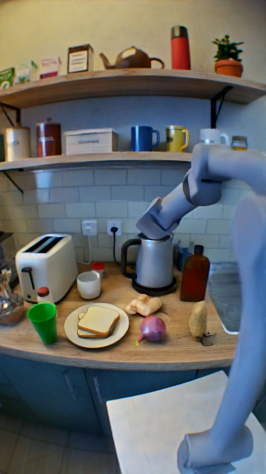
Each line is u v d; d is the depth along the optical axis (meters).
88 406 0.679
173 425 0.352
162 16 0.616
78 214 0.972
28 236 1.024
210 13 0.585
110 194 0.933
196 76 0.553
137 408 0.397
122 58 0.575
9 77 0.623
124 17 0.626
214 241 0.995
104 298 0.763
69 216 0.978
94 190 0.929
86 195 0.939
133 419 0.371
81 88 0.656
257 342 0.176
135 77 0.578
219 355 0.500
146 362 0.496
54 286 0.690
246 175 0.213
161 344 0.553
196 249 0.667
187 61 0.608
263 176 0.189
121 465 0.267
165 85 0.645
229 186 0.895
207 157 0.325
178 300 0.747
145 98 0.782
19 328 0.589
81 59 0.610
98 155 0.666
